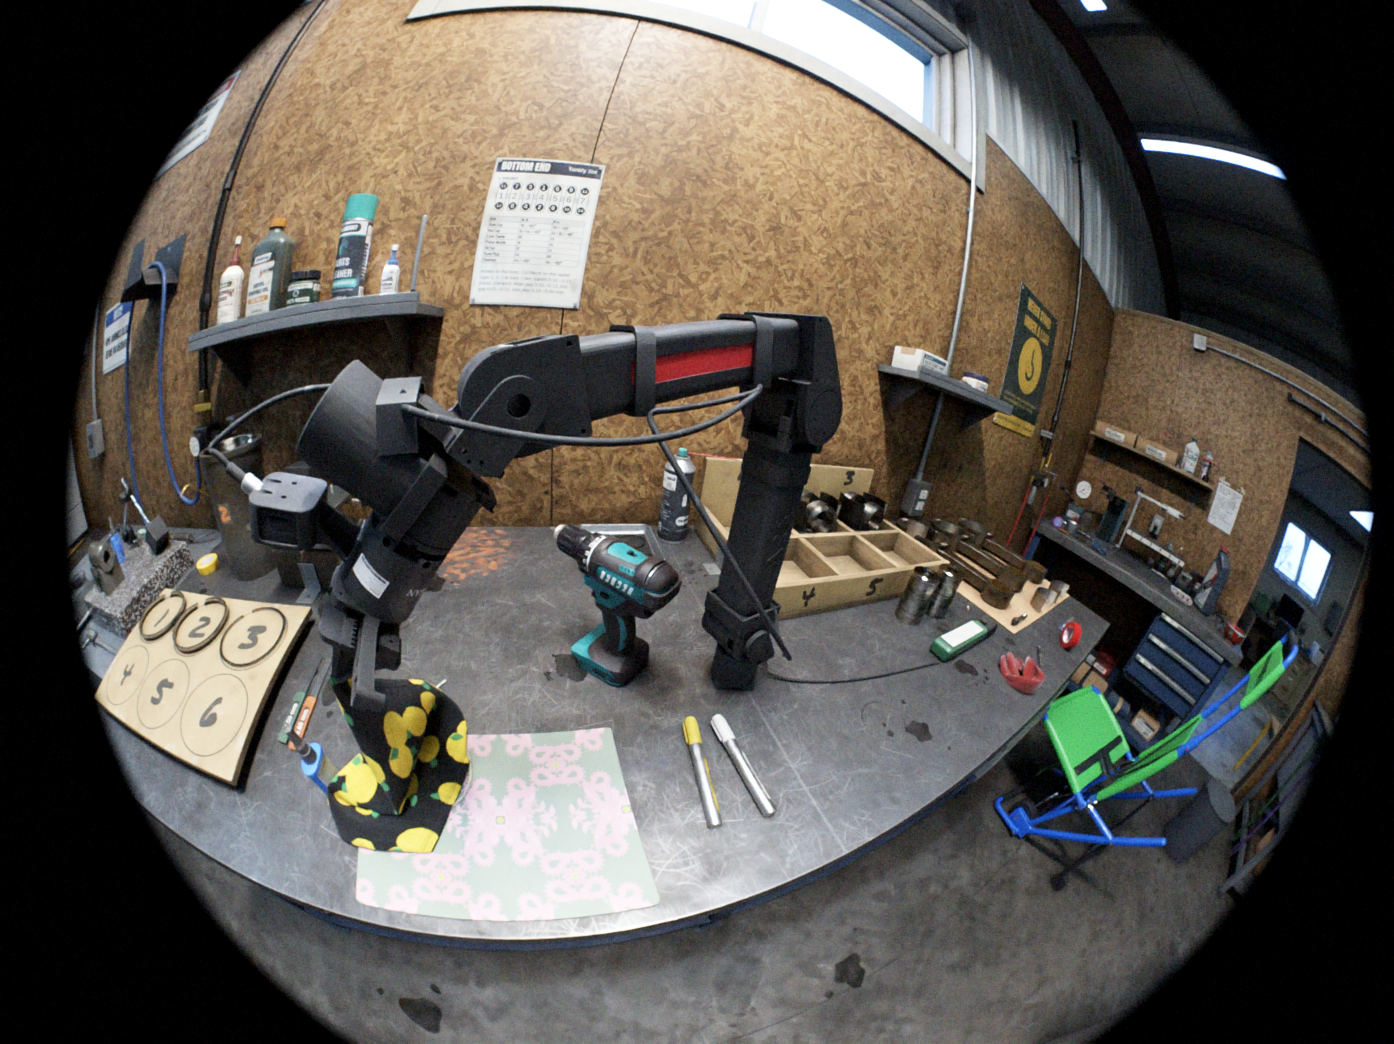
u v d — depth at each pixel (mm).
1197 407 1022
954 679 533
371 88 214
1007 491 1510
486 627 486
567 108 442
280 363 407
